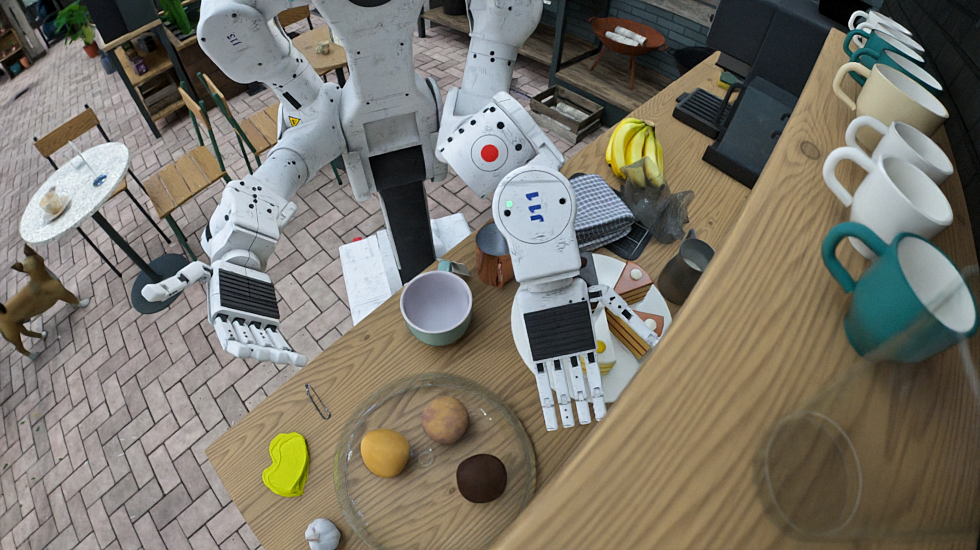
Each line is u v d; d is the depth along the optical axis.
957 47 0.392
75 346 1.514
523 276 0.389
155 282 1.732
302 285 1.816
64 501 1.076
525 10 0.569
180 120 2.714
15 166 2.477
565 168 0.965
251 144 1.661
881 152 0.225
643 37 2.394
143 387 1.444
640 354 0.571
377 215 2.091
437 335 0.608
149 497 1.172
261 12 0.469
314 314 1.728
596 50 2.976
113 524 1.075
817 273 0.197
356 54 0.588
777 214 0.224
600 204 0.798
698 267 0.742
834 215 0.228
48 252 1.870
